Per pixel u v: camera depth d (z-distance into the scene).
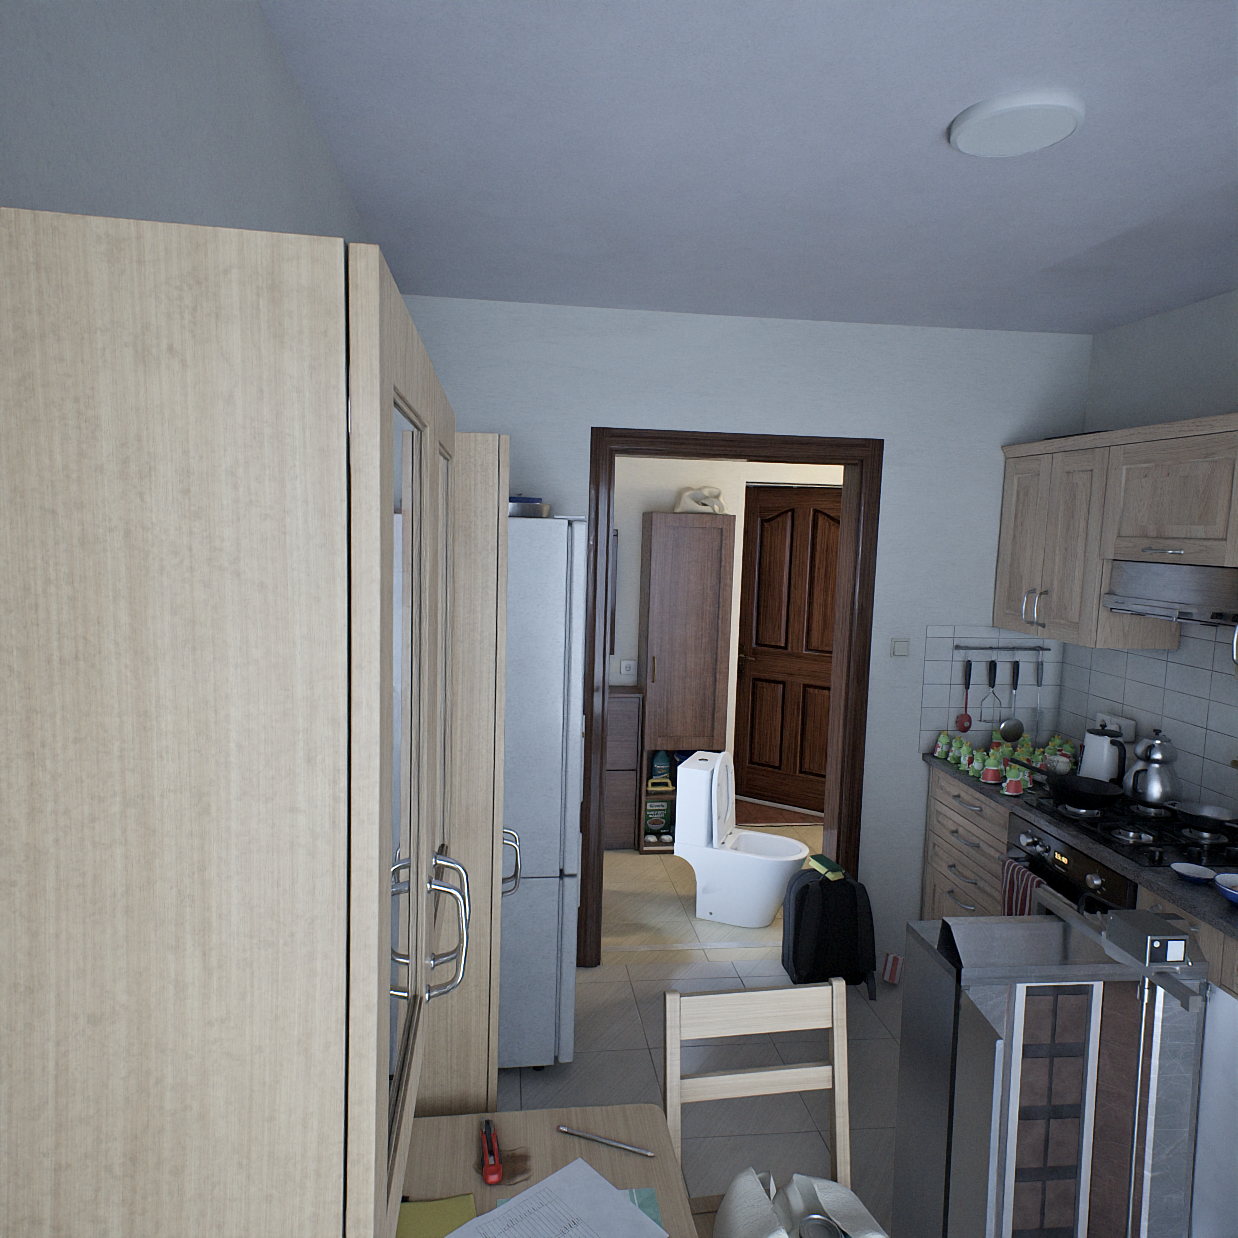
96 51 0.897
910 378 3.613
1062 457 3.320
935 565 3.715
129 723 0.546
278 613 0.550
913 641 3.739
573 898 2.925
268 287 0.529
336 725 0.562
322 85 1.738
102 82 0.909
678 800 4.133
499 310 3.373
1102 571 3.122
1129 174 2.062
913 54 1.562
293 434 0.540
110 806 0.549
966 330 3.621
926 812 3.832
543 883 2.906
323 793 0.565
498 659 1.665
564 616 2.819
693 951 3.860
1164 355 3.303
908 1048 2.008
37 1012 0.557
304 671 0.556
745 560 5.833
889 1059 3.141
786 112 1.781
